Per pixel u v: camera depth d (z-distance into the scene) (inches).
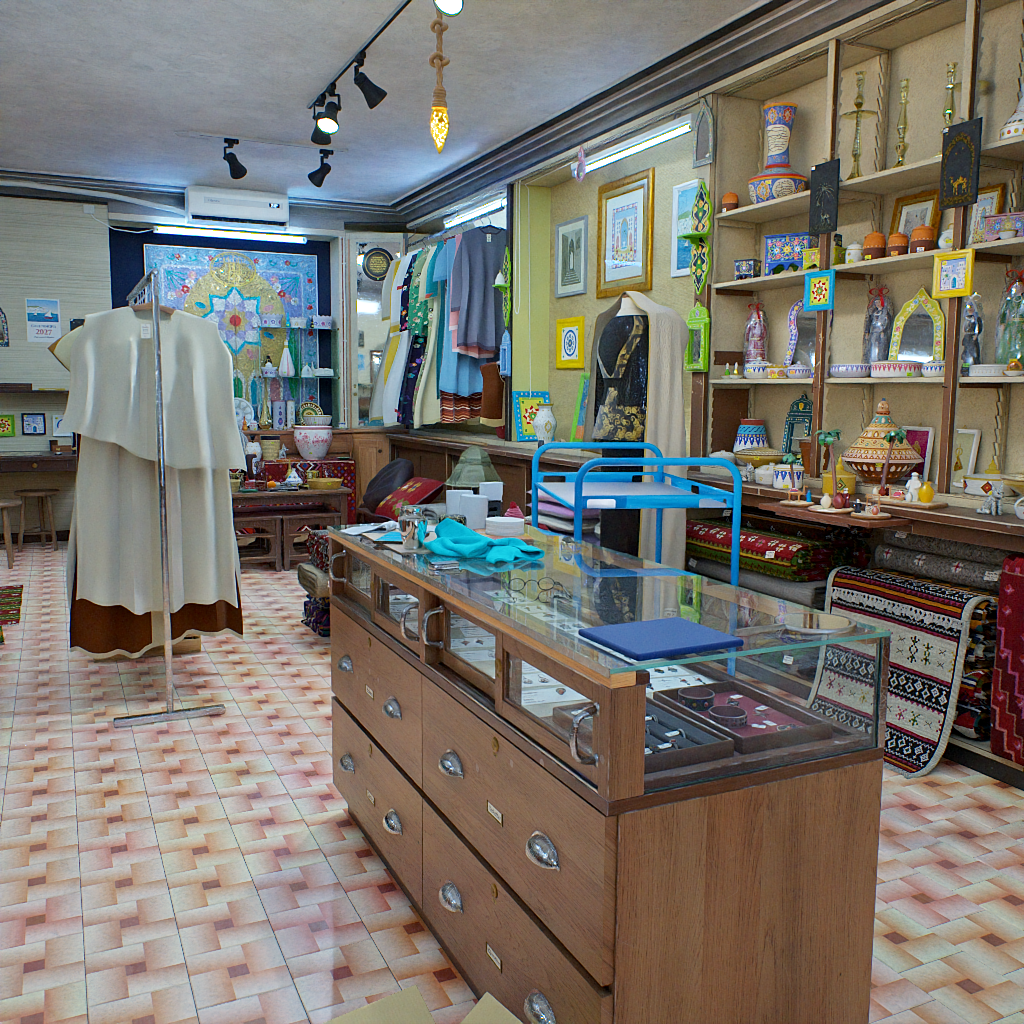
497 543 89.30
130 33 175.96
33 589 235.11
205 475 147.73
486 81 201.82
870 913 64.85
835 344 171.22
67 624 200.74
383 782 93.91
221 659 175.80
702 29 171.89
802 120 176.17
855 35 149.89
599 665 54.57
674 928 57.75
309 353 346.14
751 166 185.77
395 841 91.23
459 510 105.36
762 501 161.43
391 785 91.60
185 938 86.75
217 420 144.51
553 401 269.87
